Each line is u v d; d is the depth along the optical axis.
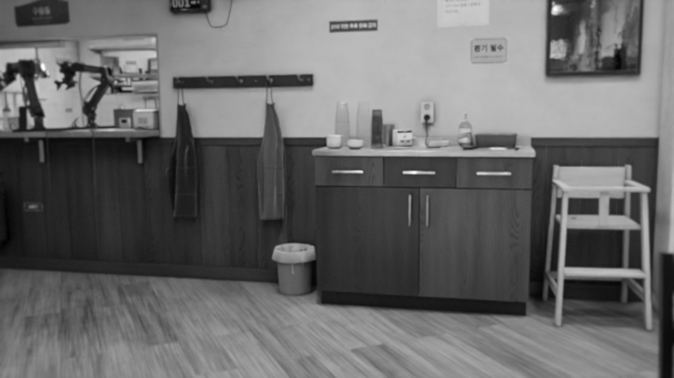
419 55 3.875
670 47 3.403
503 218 3.451
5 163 4.622
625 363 2.890
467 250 3.515
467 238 3.507
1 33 4.494
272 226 4.226
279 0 4.024
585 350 3.046
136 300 3.914
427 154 3.492
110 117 7.219
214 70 4.178
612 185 3.617
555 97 3.733
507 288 3.493
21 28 4.454
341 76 3.997
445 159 3.480
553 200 3.676
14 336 3.320
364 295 3.742
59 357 3.034
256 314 3.626
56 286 4.240
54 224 4.595
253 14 4.073
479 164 3.443
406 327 3.387
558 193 3.668
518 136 3.806
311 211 4.153
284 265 3.958
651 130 3.641
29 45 4.502
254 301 3.867
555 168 3.634
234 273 4.323
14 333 3.364
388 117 3.964
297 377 2.781
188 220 4.356
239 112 4.176
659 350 1.309
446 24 3.817
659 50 3.580
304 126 4.090
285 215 4.196
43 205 4.595
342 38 3.966
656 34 3.574
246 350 3.094
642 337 3.206
